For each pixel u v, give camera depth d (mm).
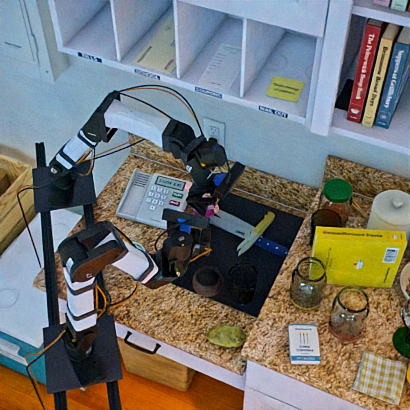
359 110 1436
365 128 1453
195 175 1822
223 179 1787
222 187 1772
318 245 1640
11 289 2426
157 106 2116
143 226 2093
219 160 1765
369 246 1626
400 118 1473
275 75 1577
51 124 2435
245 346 1639
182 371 2401
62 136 2457
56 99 2319
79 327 1624
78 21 1689
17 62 2113
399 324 1676
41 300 2393
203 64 1607
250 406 1858
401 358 1614
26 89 2354
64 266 1520
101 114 1769
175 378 2462
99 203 2158
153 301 1910
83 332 1647
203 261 1996
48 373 1725
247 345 1641
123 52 1617
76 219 2642
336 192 1795
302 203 2103
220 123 2039
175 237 1665
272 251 1990
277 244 2015
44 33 1978
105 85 2155
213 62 1611
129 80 2089
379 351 1627
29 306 2377
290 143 1974
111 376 1718
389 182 1881
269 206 2137
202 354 1804
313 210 1927
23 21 1957
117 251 1482
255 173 2102
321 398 1645
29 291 2419
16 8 1931
